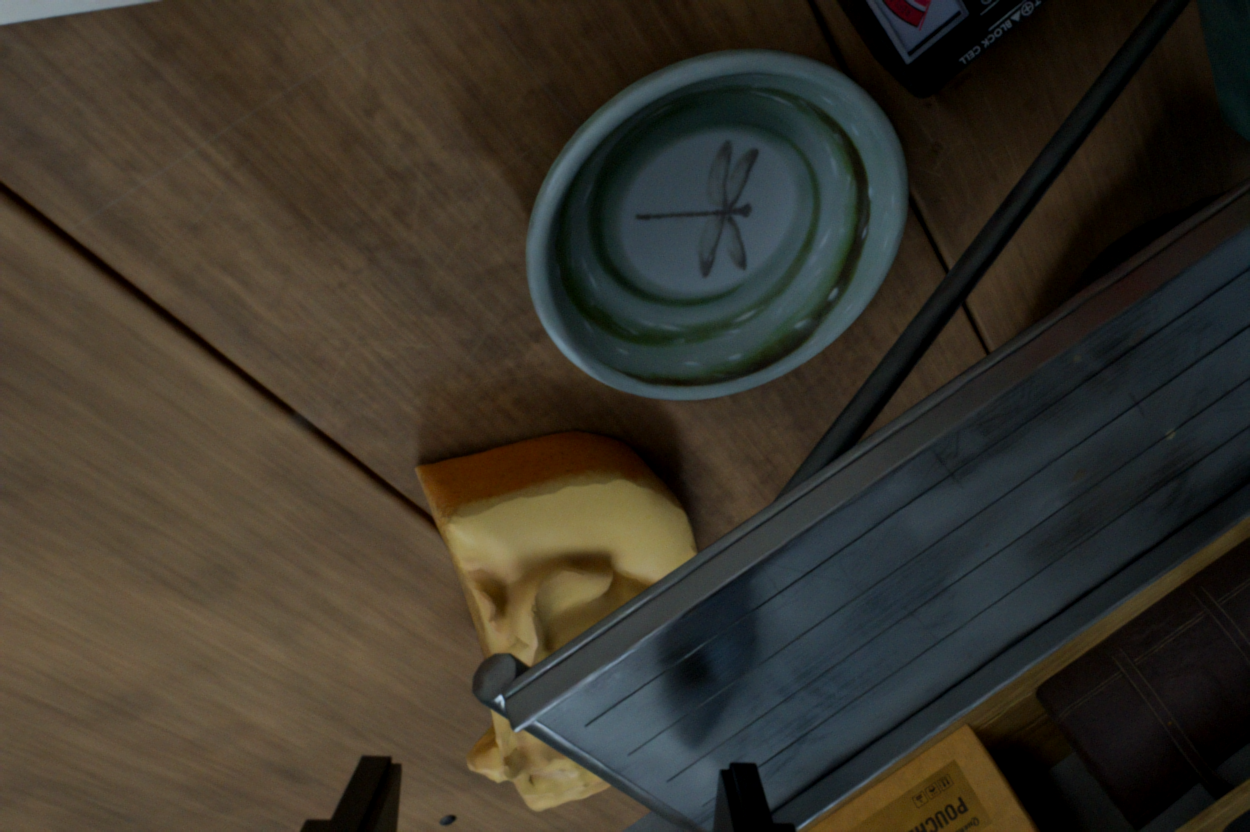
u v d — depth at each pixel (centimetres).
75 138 24.1
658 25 28.1
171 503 30.0
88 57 23.4
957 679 28.7
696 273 31.7
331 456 31.2
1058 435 24.7
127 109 24.2
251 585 32.5
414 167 27.6
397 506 33.1
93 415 27.7
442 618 36.3
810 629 24.9
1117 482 26.7
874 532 23.9
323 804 38.9
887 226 31.9
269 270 27.5
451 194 28.4
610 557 33.4
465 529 30.4
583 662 21.9
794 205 31.8
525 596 31.3
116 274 26.4
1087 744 210.9
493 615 30.8
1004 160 35.3
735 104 29.1
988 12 28.9
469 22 26.2
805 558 23.5
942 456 23.5
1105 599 28.7
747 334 33.1
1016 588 27.4
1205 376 25.8
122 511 29.5
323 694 36.1
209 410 28.9
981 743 221.5
